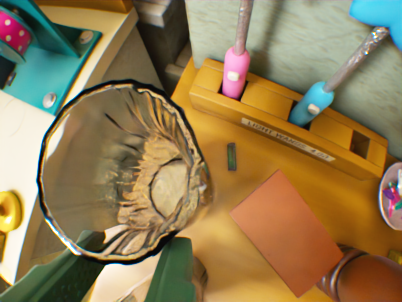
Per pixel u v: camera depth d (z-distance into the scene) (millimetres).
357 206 257
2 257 217
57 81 240
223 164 279
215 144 283
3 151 240
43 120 241
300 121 226
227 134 284
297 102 240
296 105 226
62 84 238
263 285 251
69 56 245
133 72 365
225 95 251
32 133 240
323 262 190
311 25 149
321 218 259
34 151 236
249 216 203
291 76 228
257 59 227
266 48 204
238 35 156
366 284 143
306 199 265
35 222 237
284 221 200
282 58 207
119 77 331
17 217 215
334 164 255
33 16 164
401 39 81
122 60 318
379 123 215
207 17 194
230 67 191
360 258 177
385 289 124
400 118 185
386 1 69
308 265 191
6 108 251
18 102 250
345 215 257
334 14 128
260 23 175
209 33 218
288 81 239
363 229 251
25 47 186
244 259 258
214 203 272
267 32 182
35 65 248
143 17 300
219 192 274
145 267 264
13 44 165
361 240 249
